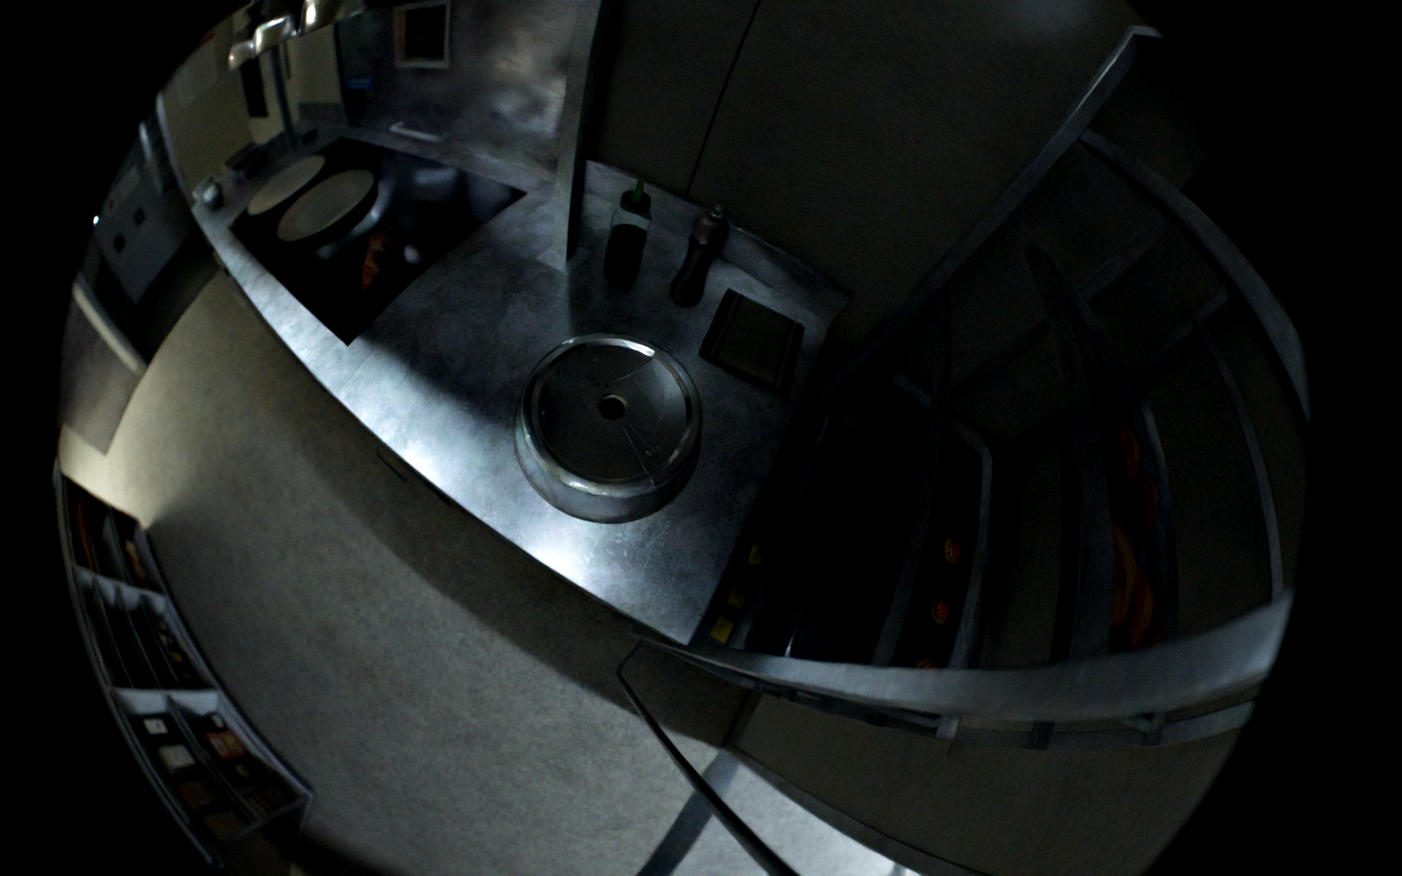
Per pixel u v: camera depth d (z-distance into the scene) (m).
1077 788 0.184
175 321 0.965
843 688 0.240
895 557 0.516
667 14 0.359
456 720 0.985
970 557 0.554
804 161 0.503
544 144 0.628
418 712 0.952
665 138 0.565
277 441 1.108
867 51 0.309
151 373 0.800
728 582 0.774
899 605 0.274
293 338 0.443
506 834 0.838
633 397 0.488
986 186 0.376
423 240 0.573
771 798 1.106
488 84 0.523
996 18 0.160
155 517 0.654
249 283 0.440
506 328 0.550
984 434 0.723
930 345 0.650
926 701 0.165
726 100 0.466
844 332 0.738
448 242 0.584
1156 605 0.155
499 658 1.119
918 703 0.170
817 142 0.467
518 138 0.630
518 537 0.449
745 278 0.712
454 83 0.528
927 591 0.508
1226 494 0.147
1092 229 0.300
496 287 0.574
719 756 1.148
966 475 0.620
